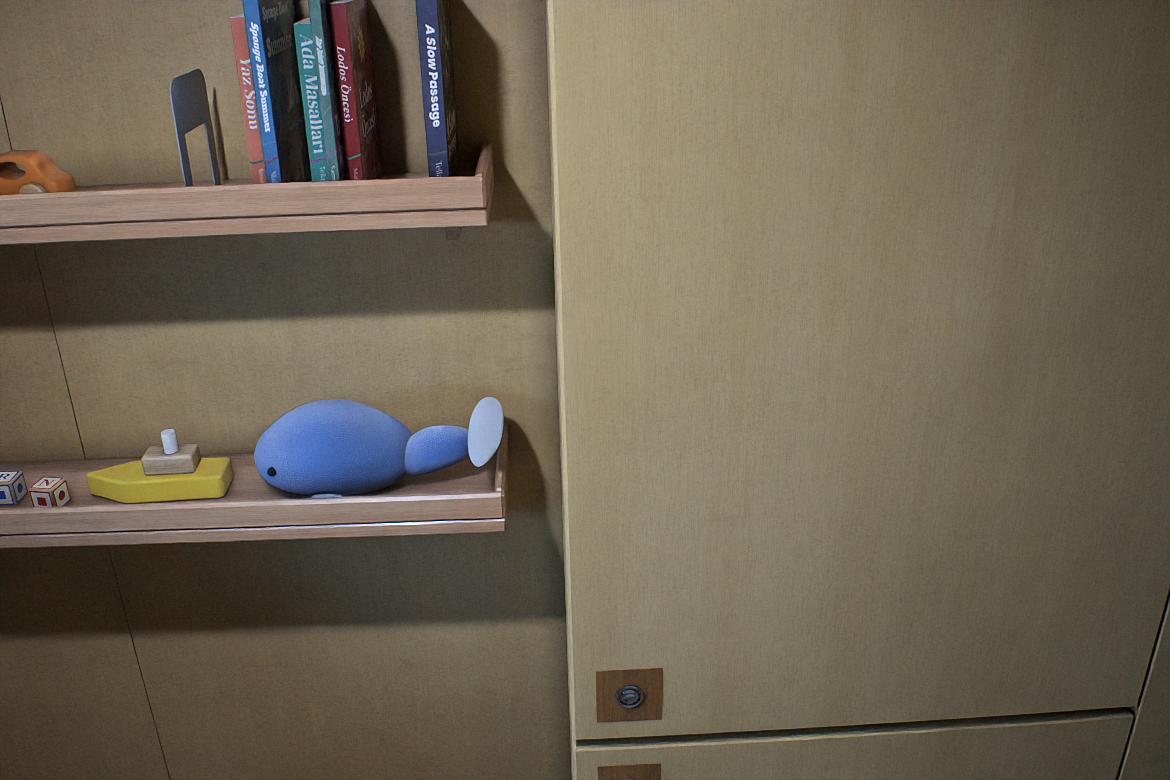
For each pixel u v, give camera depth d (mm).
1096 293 881
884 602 1007
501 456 1300
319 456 1217
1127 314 890
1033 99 809
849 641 1026
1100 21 786
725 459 933
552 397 1384
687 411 911
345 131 1078
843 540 975
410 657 1553
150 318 1312
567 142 809
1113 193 844
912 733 1081
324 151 1100
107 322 1312
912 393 913
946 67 796
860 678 1046
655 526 959
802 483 947
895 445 934
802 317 879
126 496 1268
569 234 840
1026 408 925
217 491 1279
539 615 1531
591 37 776
